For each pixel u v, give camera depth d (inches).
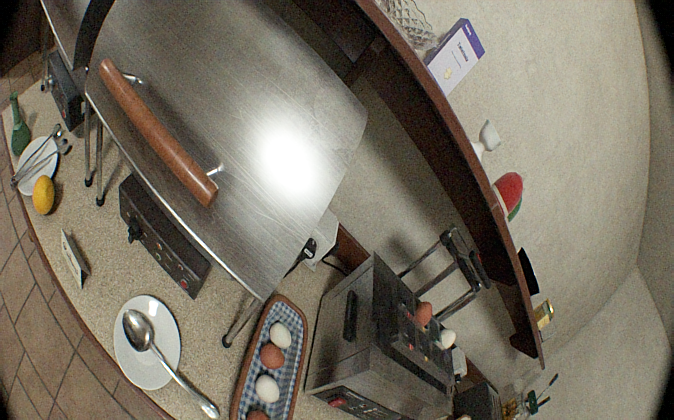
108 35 5.38
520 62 15.63
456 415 33.04
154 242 11.58
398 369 15.63
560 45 12.48
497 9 13.99
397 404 16.86
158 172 7.93
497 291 30.97
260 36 8.57
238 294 19.10
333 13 17.58
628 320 16.68
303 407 17.92
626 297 19.51
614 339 20.04
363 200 27.54
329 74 10.83
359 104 11.84
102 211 11.74
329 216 26.17
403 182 25.46
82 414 14.52
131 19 5.70
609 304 25.48
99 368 21.89
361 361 14.83
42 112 6.74
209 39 7.36
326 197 9.33
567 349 35.26
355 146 10.16
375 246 30.58
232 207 8.57
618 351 17.26
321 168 9.24
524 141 19.42
